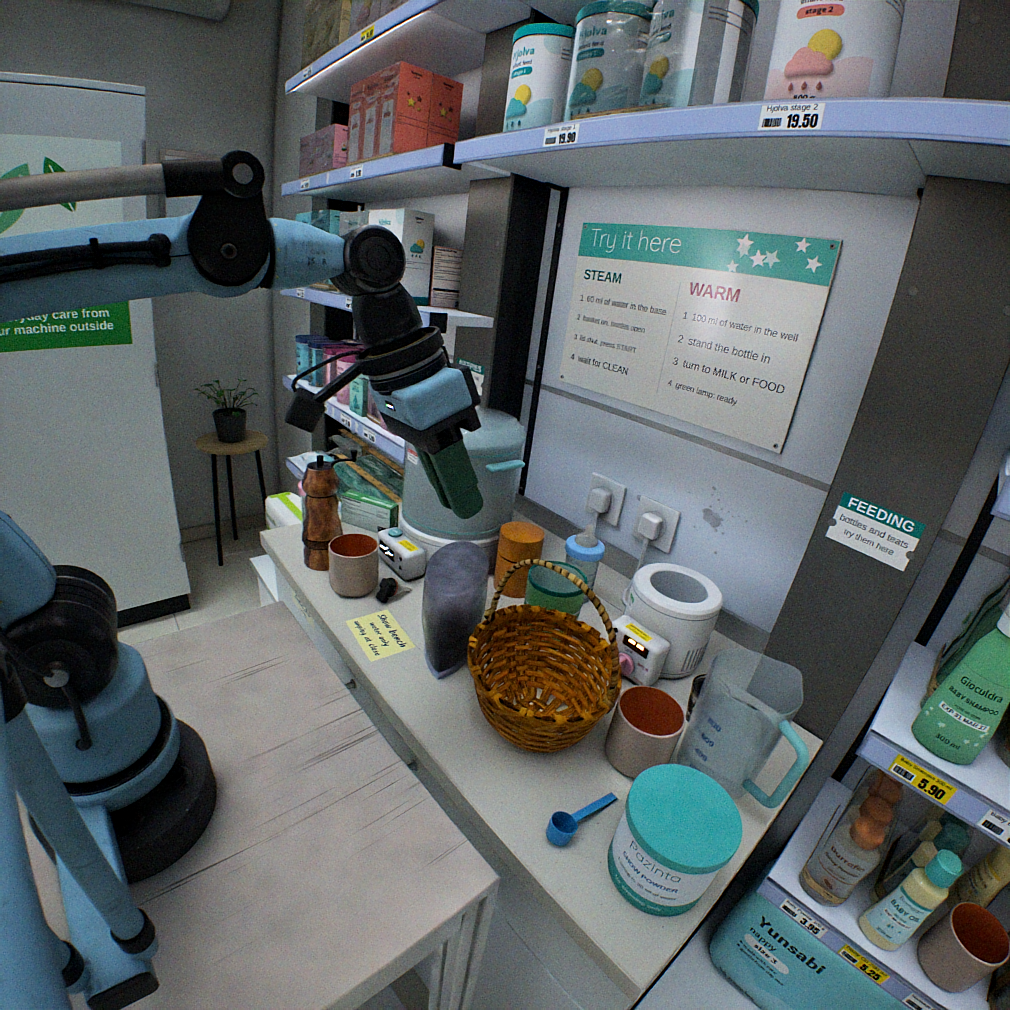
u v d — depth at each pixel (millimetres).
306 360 1470
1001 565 530
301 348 1458
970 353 449
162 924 323
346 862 402
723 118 449
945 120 317
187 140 1802
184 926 326
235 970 307
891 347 506
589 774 559
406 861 412
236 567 2333
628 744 540
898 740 449
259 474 2305
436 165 792
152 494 1714
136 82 1588
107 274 246
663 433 867
